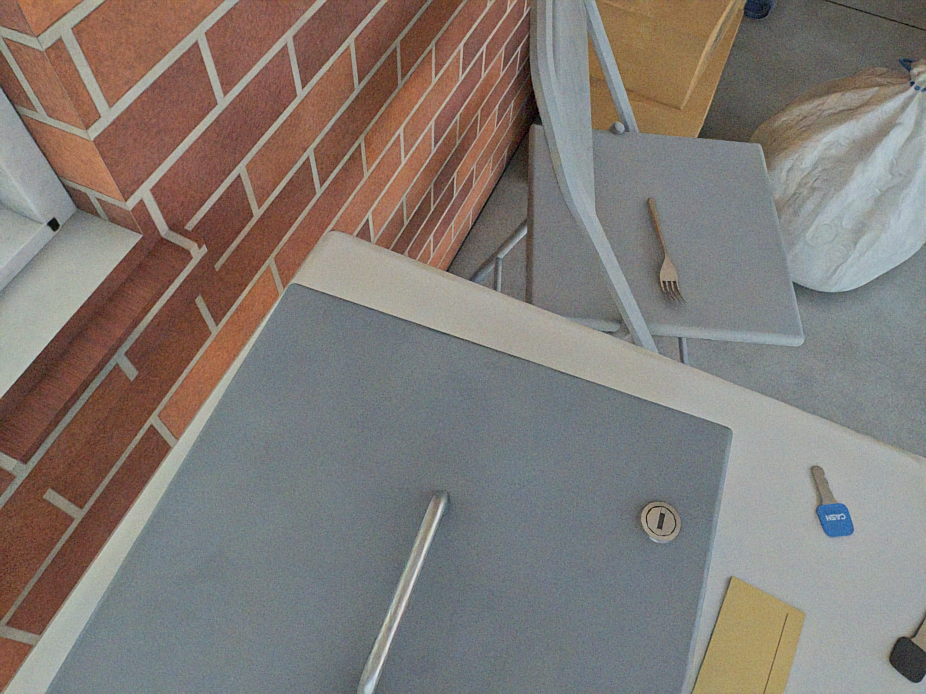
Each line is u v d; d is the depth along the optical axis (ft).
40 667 1.319
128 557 1.165
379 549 1.189
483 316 1.778
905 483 1.588
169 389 2.093
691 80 4.105
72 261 1.664
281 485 1.240
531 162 3.393
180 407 2.193
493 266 4.553
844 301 4.858
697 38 3.887
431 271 1.847
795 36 6.426
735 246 3.164
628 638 1.130
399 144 3.110
